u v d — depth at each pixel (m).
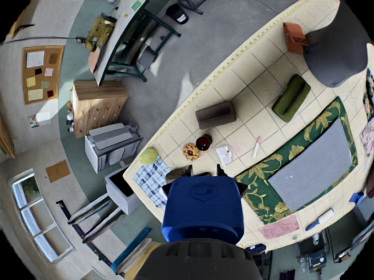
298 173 0.334
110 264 0.957
